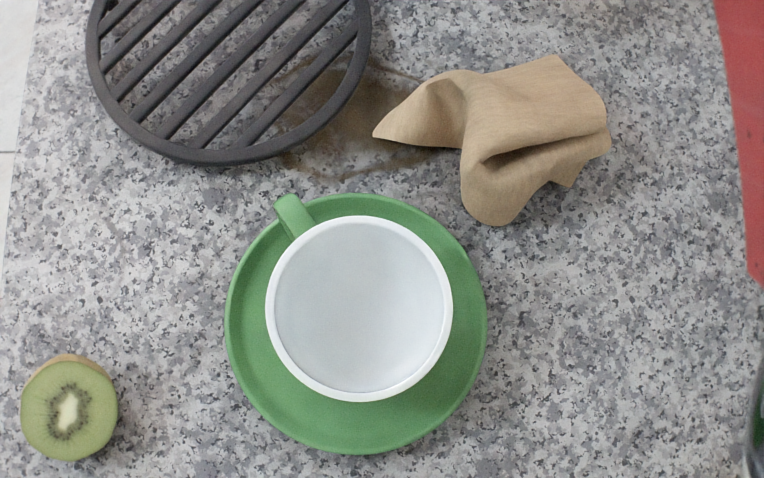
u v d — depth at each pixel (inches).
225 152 17.23
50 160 17.70
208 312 17.03
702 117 18.92
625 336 17.40
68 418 15.04
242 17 18.15
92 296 16.97
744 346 17.48
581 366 17.18
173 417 16.41
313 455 16.39
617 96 18.91
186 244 17.39
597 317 17.48
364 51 18.03
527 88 17.38
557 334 17.33
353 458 16.42
